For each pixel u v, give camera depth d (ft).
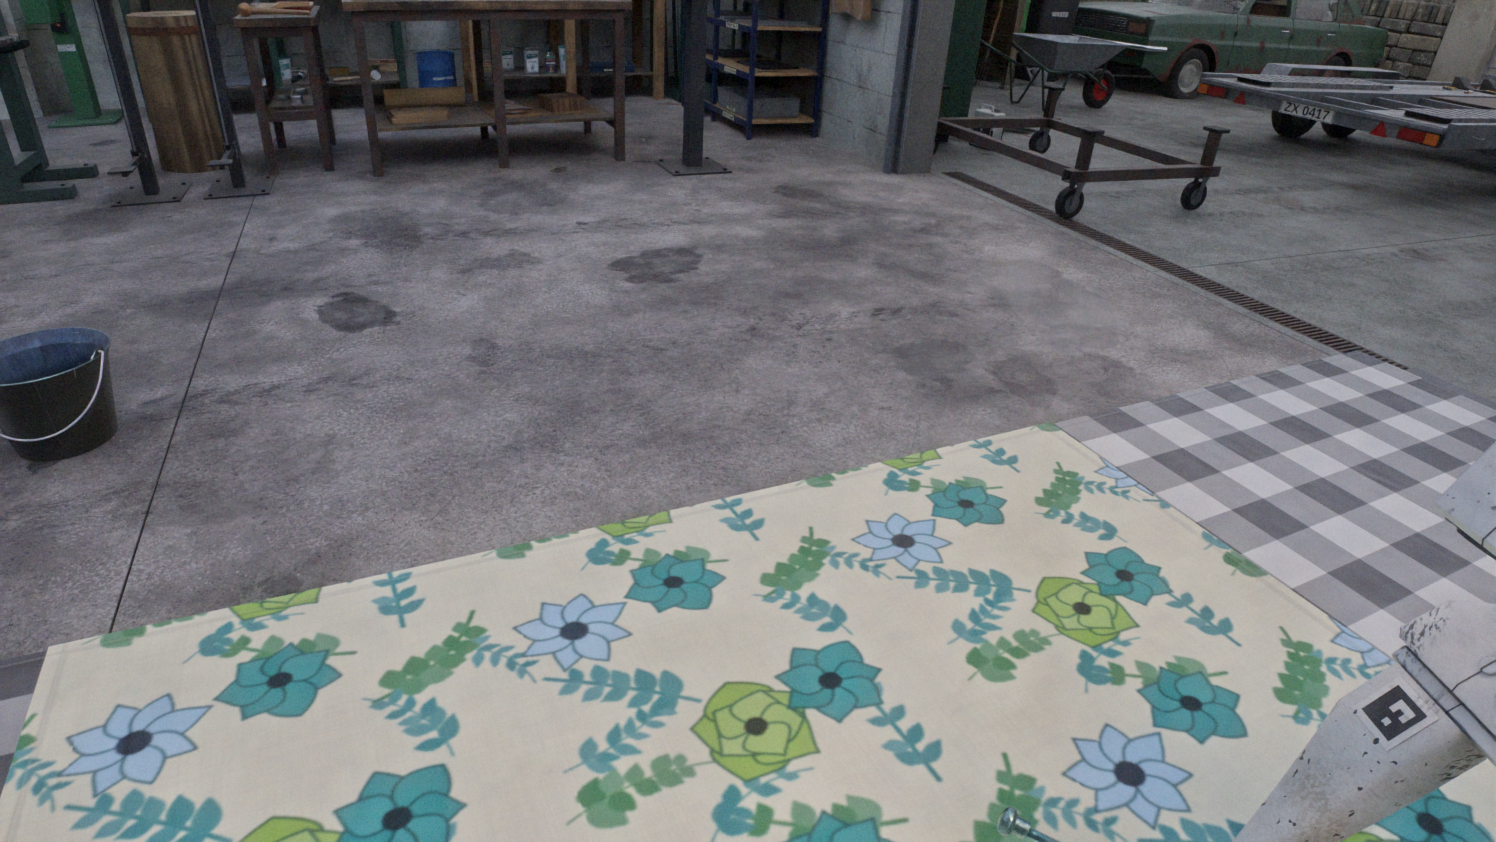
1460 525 0.662
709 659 1.539
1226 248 12.778
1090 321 9.780
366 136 16.808
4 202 12.091
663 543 1.830
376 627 1.560
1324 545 1.919
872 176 15.420
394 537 5.733
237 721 1.349
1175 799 1.302
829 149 17.296
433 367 7.976
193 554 5.445
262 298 9.275
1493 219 15.864
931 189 14.820
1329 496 2.107
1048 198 14.781
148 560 5.363
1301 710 1.470
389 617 1.586
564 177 14.359
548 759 1.329
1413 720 0.783
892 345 8.889
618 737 1.375
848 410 7.612
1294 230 14.016
